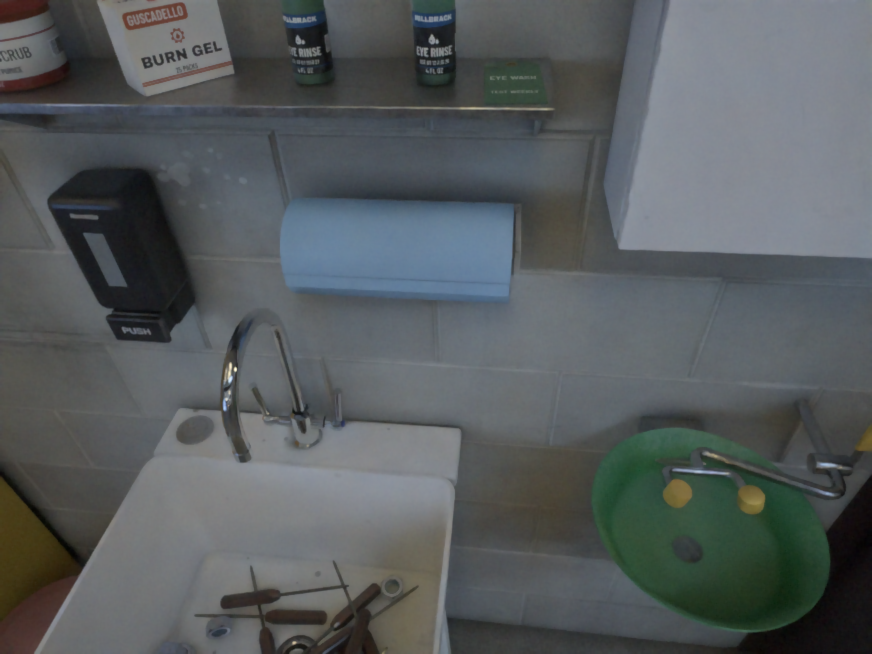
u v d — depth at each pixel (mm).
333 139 747
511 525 1294
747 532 881
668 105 522
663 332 886
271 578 1198
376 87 598
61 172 829
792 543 828
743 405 966
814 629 1311
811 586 752
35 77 623
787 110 513
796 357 887
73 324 1036
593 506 841
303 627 1122
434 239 683
